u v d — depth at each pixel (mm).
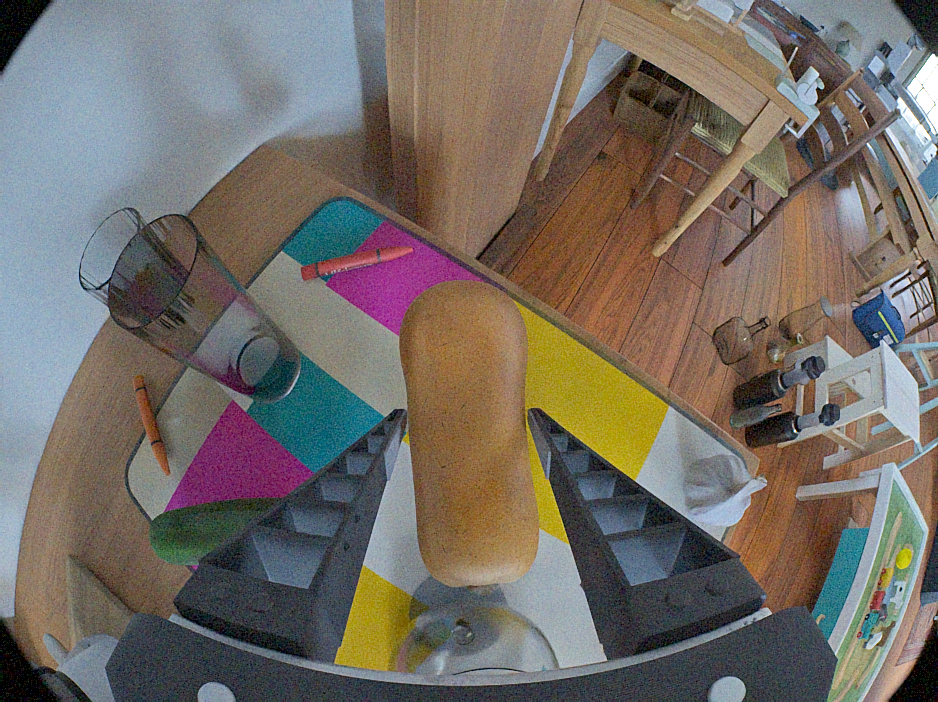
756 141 628
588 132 1370
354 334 260
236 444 225
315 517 82
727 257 1190
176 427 221
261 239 281
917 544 470
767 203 1426
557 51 525
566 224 1182
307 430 235
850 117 552
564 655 199
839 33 1408
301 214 292
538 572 220
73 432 201
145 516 193
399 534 220
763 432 918
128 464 203
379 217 293
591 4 586
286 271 270
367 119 448
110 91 128
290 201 296
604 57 1248
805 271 1314
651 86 1410
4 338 119
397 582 209
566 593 216
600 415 259
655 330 1091
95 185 166
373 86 408
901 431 606
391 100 341
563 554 225
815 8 1400
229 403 233
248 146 307
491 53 371
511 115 564
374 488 100
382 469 111
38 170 102
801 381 812
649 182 1100
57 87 78
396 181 469
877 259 1264
